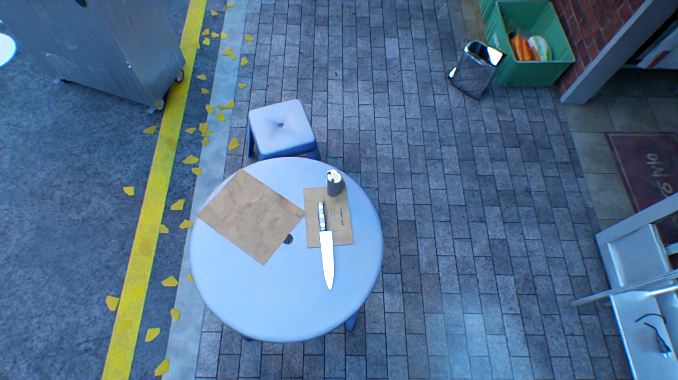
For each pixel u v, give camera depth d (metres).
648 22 1.998
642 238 1.861
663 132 2.509
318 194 1.483
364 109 2.510
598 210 2.259
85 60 2.113
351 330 1.926
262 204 1.460
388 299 1.997
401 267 2.072
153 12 2.048
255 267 1.357
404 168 2.333
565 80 2.551
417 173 2.321
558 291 2.047
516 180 2.325
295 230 1.421
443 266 2.082
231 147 2.347
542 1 2.660
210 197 1.467
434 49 2.759
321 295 1.324
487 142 2.435
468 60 2.392
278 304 1.306
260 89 2.550
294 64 2.652
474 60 2.363
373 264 1.377
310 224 1.429
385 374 1.846
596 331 1.966
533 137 2.464
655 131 2.519
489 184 2.307
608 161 2.407
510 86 2.638
